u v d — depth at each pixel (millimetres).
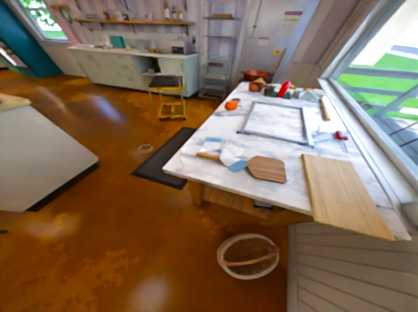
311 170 495
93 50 2537
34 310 718
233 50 2291
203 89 3073
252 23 1941
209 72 2716
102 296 762
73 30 2891
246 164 503
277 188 453
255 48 2164
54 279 807
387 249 459
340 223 359
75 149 1169
